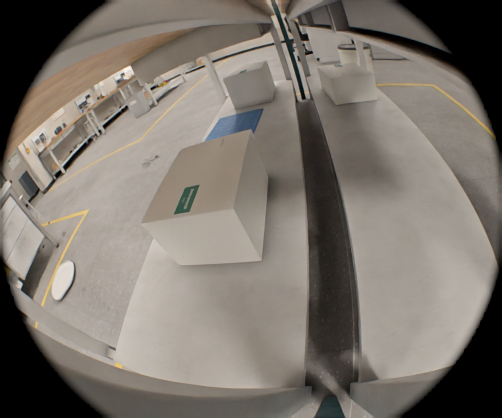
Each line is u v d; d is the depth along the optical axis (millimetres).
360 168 710
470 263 352
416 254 447
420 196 548
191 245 580
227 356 439
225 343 464
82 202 1997
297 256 571
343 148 812
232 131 1204
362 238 538
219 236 537
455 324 286
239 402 100
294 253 580
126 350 499
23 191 4320
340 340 563
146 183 1639
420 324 335
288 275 542
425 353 285
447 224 453
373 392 180
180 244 583
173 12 100
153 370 443
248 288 551
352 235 555
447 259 396
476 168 733
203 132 1942
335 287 691
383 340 352
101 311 903
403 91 1497
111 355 498
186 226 523
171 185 610
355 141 820
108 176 2156
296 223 645
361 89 1001
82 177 2720
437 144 950
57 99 348
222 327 495
